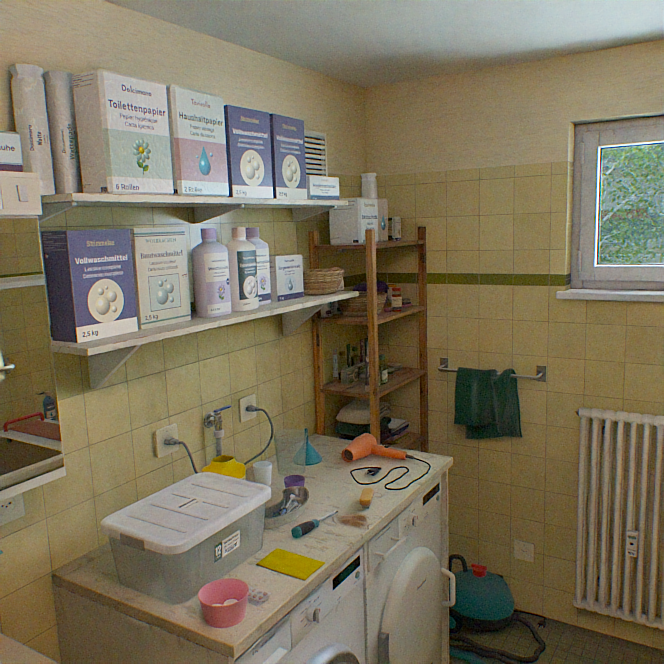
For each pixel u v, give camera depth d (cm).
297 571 166.2
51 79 156.0
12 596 161.8
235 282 202.5
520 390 281.4
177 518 162.4
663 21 211.4
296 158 219.5
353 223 257.1
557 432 275.8
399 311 278.3
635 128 248.9
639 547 253.3
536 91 258.7
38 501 166.5
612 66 243.2
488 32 216.8
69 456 173.7
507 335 280.6
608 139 254.4
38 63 159.7
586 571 278.7
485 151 273.1
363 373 289.6
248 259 204.7
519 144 265.4
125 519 162.9
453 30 213.2
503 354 282.9
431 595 230.6
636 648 268.6
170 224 200.0
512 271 275.1
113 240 163.4
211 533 156.7
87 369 177.0
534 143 262.2
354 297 262.3
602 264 266.1
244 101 226.4
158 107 165.4
